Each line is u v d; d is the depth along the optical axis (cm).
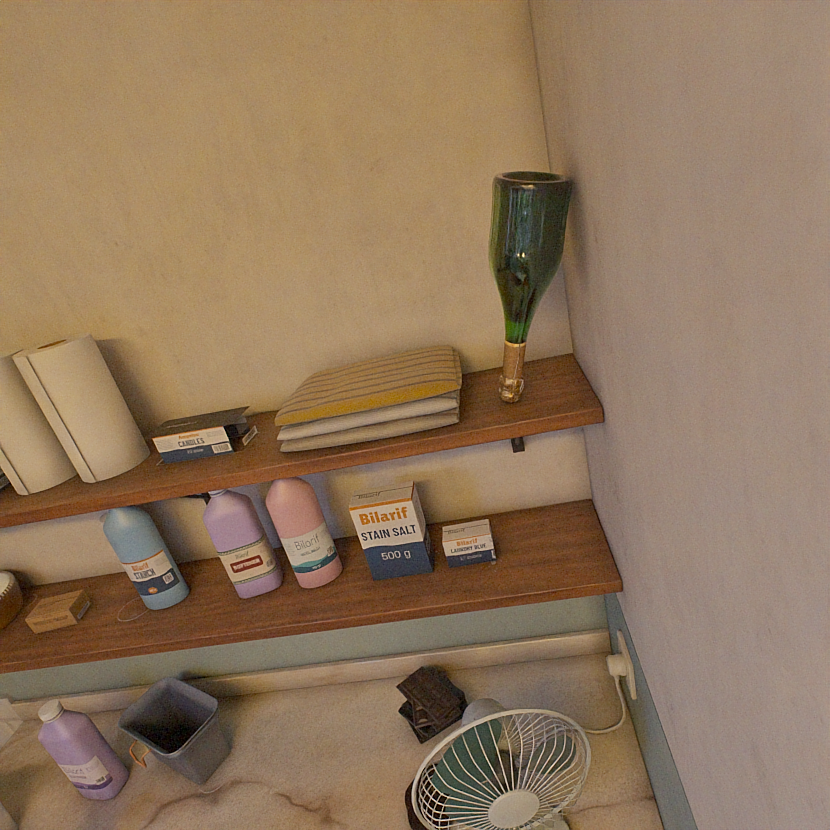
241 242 89.2
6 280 94.0
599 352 68.8
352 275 90.6
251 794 110.3
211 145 83.3
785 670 29.9
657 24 31.1
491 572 93.6
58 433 86.7
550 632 121.7
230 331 95.8
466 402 84.7
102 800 116.6
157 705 123.2
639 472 58.2
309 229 87.8
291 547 96.4
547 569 91.2
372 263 89.6
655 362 44.3
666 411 43.7
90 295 94.4
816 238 20.0
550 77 67.5
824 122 18.4
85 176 86.2
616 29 38.6
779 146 21.3
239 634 94.5
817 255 20.2
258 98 80.3
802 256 21.1
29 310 96.1
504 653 123.1
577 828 91.9
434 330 93.8
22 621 112.0
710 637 43.1
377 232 87.5
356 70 78.2
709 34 25.2
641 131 37.2
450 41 76.1
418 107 79.7
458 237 87.1
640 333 47.3
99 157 84.9
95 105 81.8
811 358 21.8
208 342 96.9
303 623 92.8
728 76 24.2
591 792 96.5
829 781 27.1
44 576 122.7
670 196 34.0
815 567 24.6
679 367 38.4
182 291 93.2
